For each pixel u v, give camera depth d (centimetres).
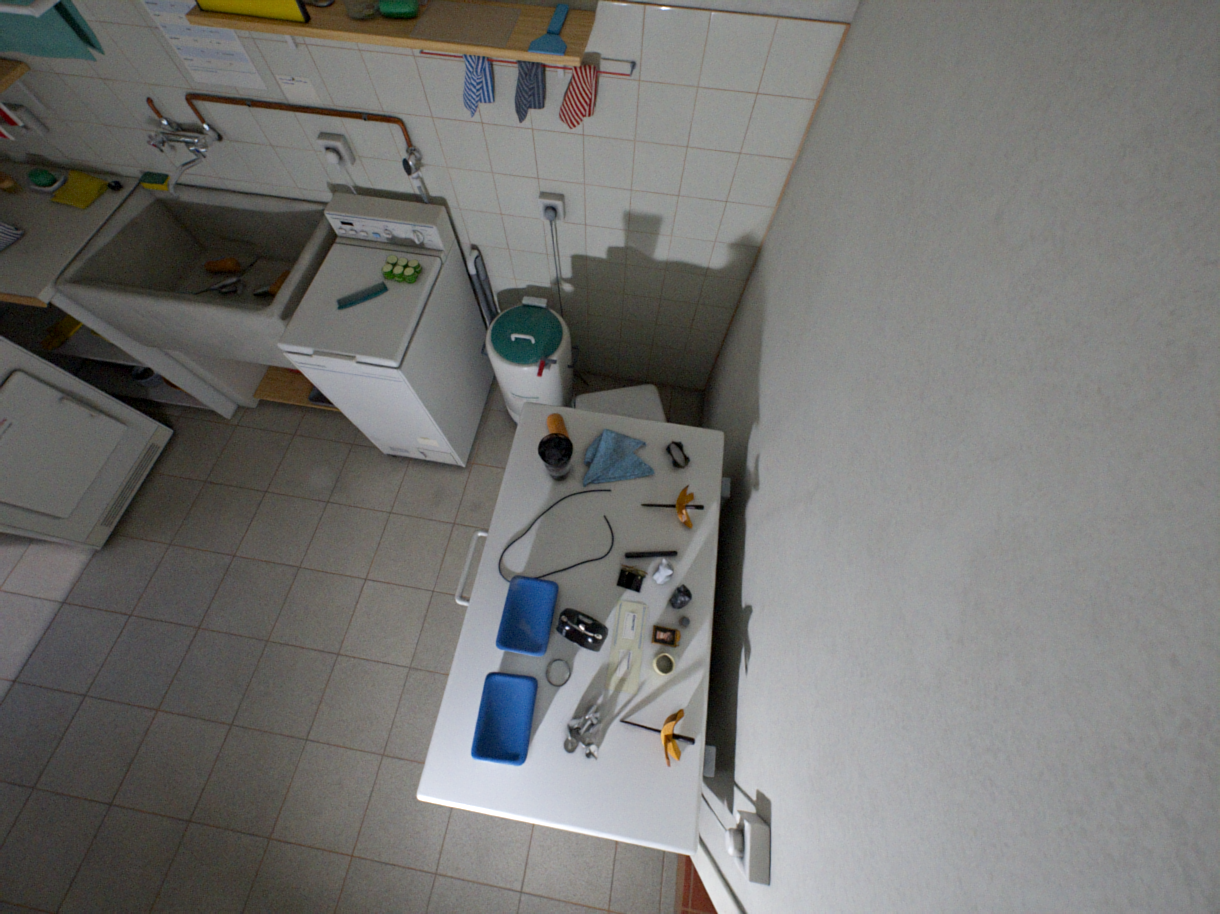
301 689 182.4
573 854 162.2
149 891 156.8
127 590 197.0
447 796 98.0
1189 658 27.0
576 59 100.7
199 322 158.2
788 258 124.0
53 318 204.1
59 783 168.9
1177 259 30.9
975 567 43.9
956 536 47.0
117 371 235.5
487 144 141.8
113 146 165.2
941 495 50.1
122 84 143.8
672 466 130.1
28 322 203.0
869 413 68.3
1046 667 35.5
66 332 199.8
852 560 66.6
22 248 160.2
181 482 217.4
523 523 122.8
